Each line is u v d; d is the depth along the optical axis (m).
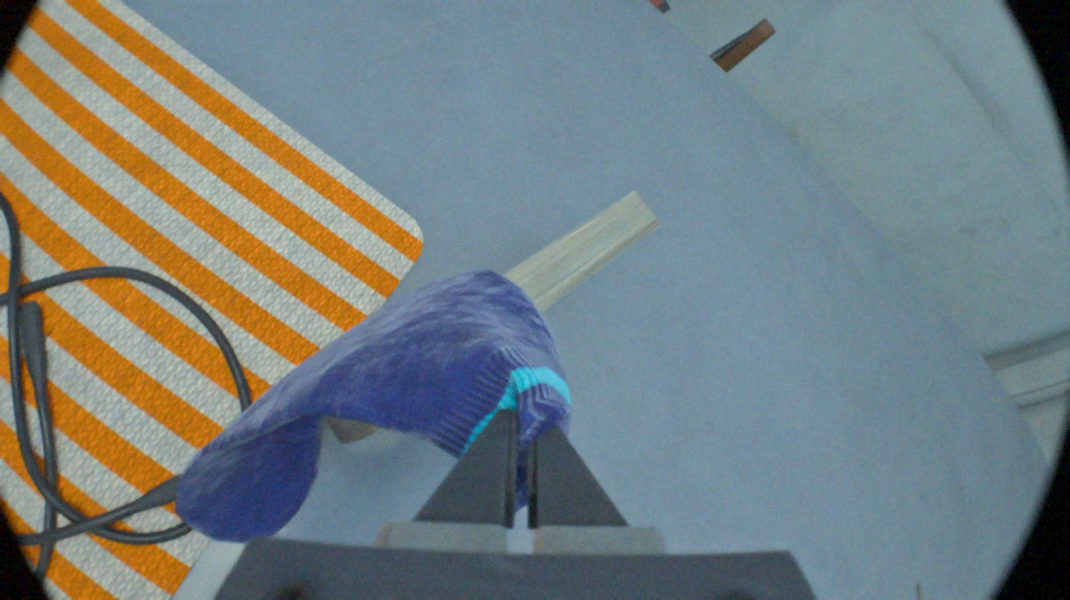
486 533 0.088
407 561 0.068
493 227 0.339
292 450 0.230
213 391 0.232
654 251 0.397
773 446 0.382
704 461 0.348
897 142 0.931
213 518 0.204
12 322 0.192
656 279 0.388
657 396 0.350
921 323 0.559
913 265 1.098
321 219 0.285
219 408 0.231
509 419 0.129
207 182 0.263
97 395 0.208
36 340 0.197
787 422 0.398
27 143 0.224
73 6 0.256
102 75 0.254
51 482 0.184
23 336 0.194
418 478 0.264
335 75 0.326
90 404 0.206
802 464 0.390
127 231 0.237
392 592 0.063
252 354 0.245
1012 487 0.562
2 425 0.183
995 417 0.587
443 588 0.064
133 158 0.249
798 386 0.419
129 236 0.236
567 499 0.100
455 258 0.318
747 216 0.467
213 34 0.297
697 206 0.440
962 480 0.498
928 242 1.038
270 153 0.284
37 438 0.190
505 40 0.407
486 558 0.069
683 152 0.458
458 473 0.107
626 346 0.353
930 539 0.438
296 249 0.273
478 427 0.143
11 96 0.225
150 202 0.246
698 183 0.451
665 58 0.500
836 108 0.954
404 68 0.353
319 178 0.293
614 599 0.063
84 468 0.196
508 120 0.378
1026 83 0.705
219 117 0.278
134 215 0.241
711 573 0.066
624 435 0.327
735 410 0.377
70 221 0.225
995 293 1.019
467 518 0.094
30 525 0.176
